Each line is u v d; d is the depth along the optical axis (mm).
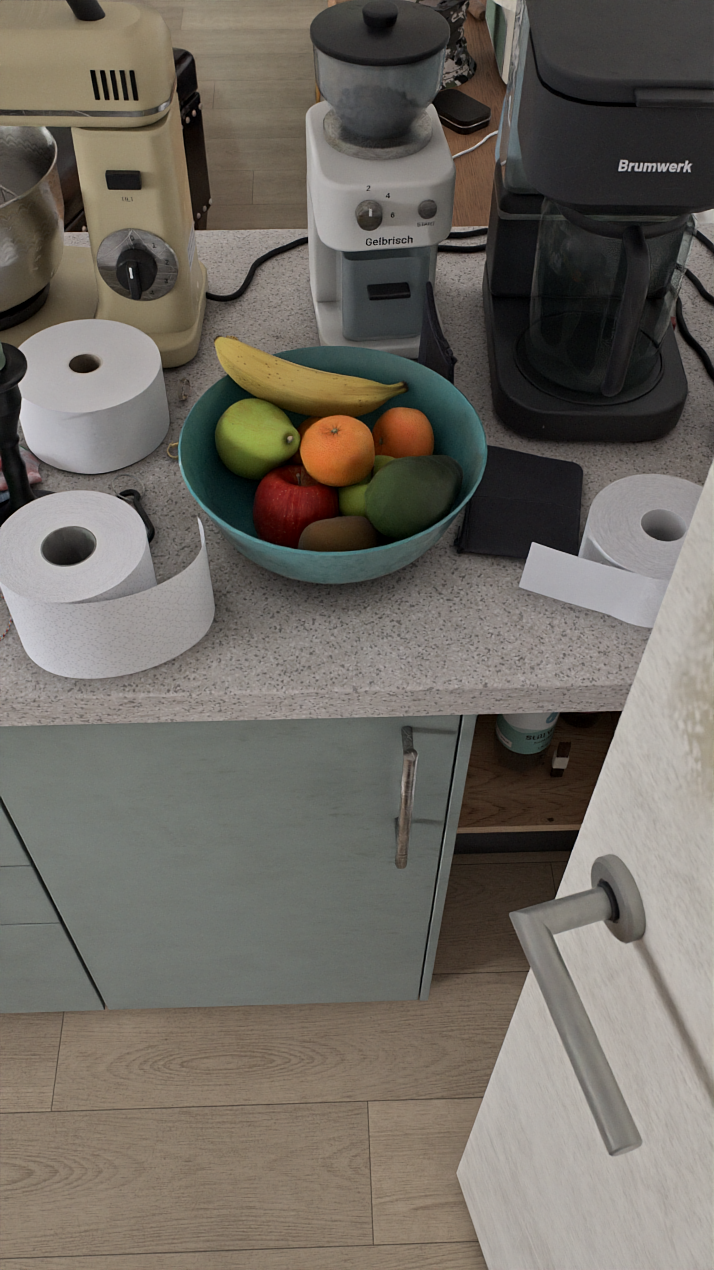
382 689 843
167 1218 1432
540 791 1637
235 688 842
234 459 893
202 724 912
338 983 1398
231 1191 1452
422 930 1271
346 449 848
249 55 3486
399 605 894
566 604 895
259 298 1153
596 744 1689
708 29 805
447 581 910
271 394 901
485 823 1603
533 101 812
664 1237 710
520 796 1632
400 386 934
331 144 973
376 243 980
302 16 3664
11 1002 1413
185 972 1350
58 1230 1423
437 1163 1474
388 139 962
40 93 893
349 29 911
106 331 1003
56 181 1006
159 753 945
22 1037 1576
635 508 882
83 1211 1436
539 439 1019
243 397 941
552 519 935
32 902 1176
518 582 910
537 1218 1052
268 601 896
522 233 1027
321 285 1097
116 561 798
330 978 1383
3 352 807
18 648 865
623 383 919
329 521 851
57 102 899
